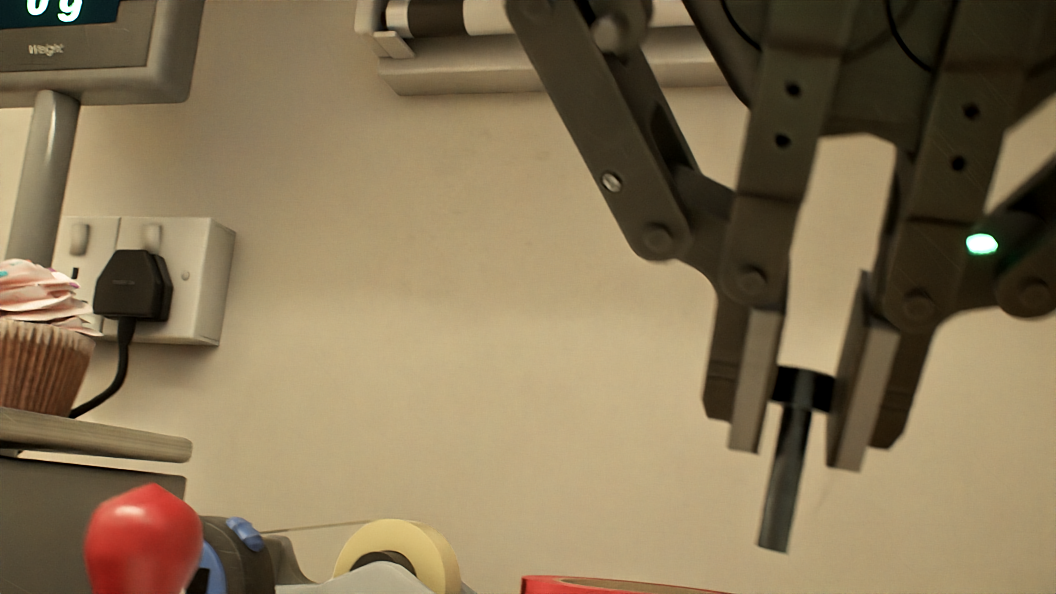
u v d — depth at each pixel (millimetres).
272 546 594
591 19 181
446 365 693
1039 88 167
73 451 523
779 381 220
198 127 789
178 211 777
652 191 191
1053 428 586
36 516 477
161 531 285
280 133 768
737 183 181
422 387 694
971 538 585
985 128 166
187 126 792
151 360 756
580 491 650
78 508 503
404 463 686
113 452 514
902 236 184
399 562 533
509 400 676
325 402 711
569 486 653
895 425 211
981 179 170
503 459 668
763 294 197
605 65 180
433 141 732
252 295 745
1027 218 194
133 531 283
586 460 654
